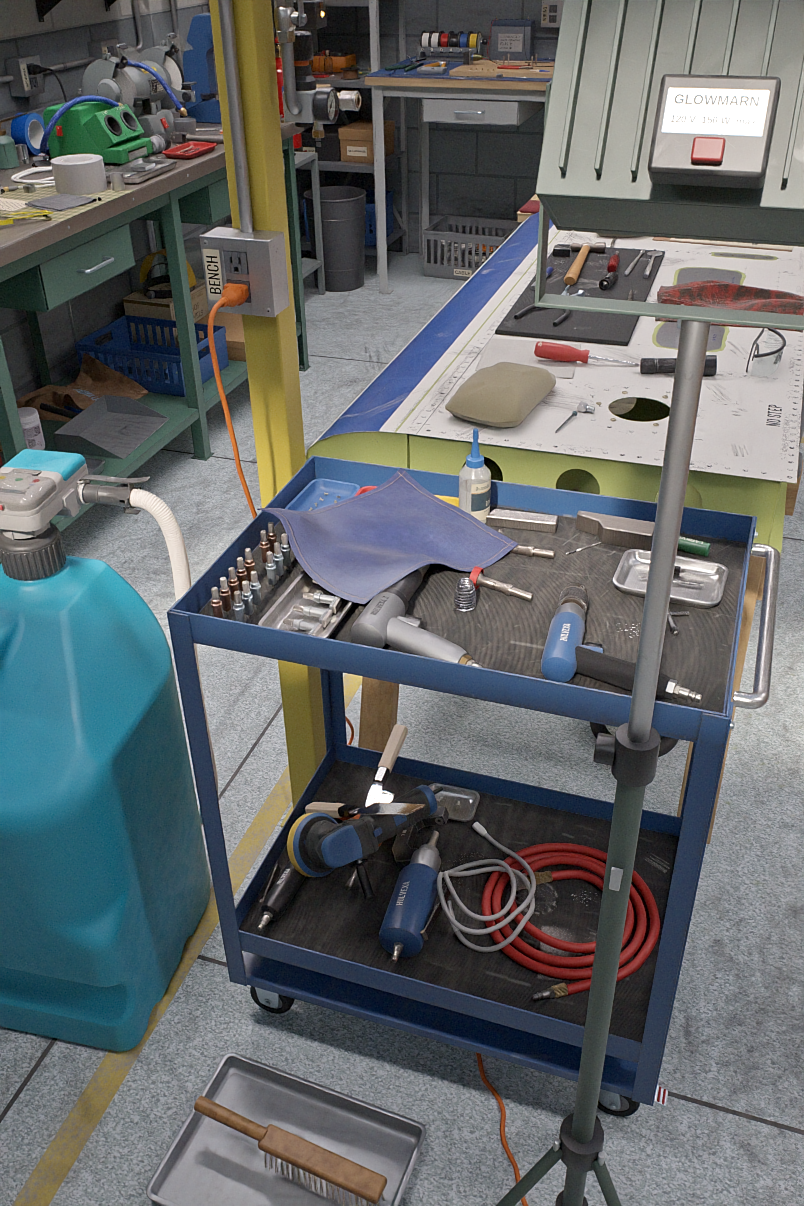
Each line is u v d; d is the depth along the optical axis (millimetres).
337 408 3811
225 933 1591
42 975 1666
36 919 1523
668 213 607
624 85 586
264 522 1481
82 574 1632
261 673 2506
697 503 1671
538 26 4726
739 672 1910
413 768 1903
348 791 1884
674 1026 1705
